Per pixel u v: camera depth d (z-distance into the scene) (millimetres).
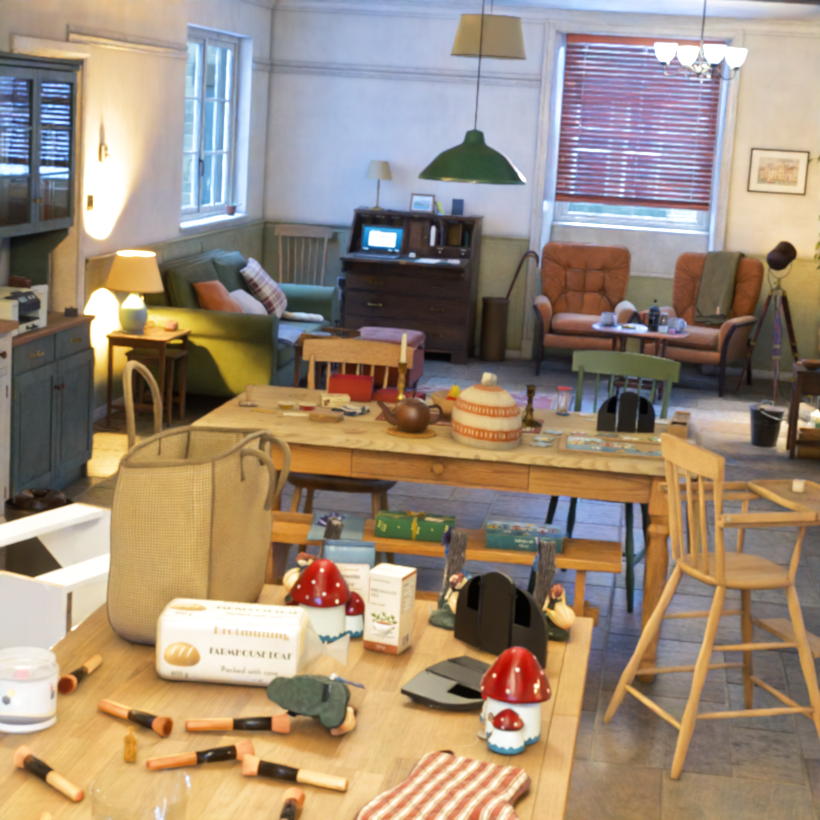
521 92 12550
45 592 3473
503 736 2437
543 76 12482
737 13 11705
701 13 11919
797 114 12262
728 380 12434
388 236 12333
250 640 2631
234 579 2876
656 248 12910
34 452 7252
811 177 12321
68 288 8961
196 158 11507
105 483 7923
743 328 11784
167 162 10407
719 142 12614
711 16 12145
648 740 5018
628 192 12819
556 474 5461
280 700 2472
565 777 2367
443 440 5550
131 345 9209
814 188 12331
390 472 5546
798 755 4970
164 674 2650
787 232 12415
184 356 9542
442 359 12626
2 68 6840
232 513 2835
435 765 2312
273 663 2635
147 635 2800
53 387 7408
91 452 7996
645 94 12676
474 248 12346
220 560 2821
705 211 12953
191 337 9746
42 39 8123
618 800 4557
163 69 10162
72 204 7788
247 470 2899
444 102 12653
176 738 2425
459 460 5502
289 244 13015
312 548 6977
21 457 7105
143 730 2448
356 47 12688
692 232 12848
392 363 6546
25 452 7146
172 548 2763
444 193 12769
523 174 12650
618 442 5673
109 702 2504
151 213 10170
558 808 2258
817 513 4757
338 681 2452
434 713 2589
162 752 2370
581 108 12778
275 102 12857
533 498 8151
